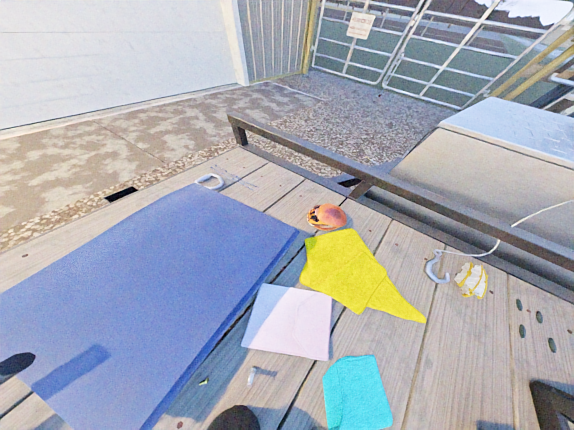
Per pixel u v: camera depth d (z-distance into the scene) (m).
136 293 0.261
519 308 0.396
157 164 1.268
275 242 0.345
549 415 0.275
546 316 0.396
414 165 0.417
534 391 0.304
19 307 0.238
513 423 0.285
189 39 1.770
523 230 0.372
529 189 0.331
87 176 1.126
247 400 0.264
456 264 0.455
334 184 0.596
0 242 0.820
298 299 0.350
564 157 0.272
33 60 1.213
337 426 0.247
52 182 1.066
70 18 1.210
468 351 0.336
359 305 0.352
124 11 1.358
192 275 0.285
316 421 0.259
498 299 0.408
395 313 0.356
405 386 0.294
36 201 0.974
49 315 0.235
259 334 0.307
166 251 0.309
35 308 0.239
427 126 2.284
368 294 0.375
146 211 0.351
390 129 2.097
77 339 0.225
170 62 1.781
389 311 0.355
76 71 1.381
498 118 0.357
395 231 0.501
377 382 0.290
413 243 0.481
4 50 1.116
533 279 0.449
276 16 2.151
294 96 2.425
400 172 0.455
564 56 1.628
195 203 0.380
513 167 0.316
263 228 0.367
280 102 2.237
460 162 0.357
